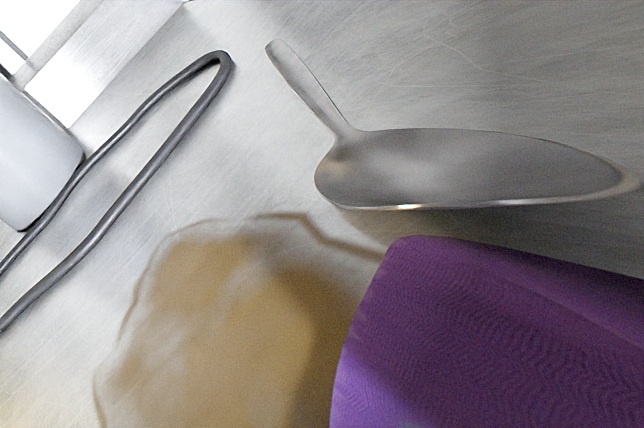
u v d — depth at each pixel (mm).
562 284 102
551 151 124
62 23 498
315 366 120
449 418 107
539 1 168
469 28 171
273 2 299
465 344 111
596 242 118
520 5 170
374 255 127
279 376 123
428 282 116
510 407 106
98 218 282
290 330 127
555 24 159
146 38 491
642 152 128
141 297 194
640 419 104
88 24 480
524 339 110
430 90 157
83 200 321
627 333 98
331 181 148
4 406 210
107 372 174
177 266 190
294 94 208
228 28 334
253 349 131
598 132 132
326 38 217
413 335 114
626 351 107
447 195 124
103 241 257
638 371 106
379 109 161
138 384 155
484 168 128
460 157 133
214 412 129
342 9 225
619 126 133
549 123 137
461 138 136
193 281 175
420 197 126
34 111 367
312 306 128
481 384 108
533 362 108
